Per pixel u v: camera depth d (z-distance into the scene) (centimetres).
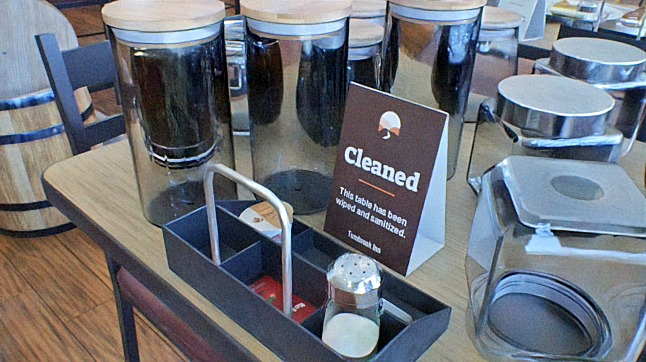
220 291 40.9
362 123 46.3
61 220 171.3
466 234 52.0
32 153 156.0
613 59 57.8
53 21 153.2
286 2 47.1
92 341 134.4
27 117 151.7
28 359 129.2
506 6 116.7
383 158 45.5
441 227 48.8
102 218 53.3
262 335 38.8
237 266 43.5
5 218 166.2
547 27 124.0
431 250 49.5
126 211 54.4
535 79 51.7
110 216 53.6
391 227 46.3
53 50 73.6
